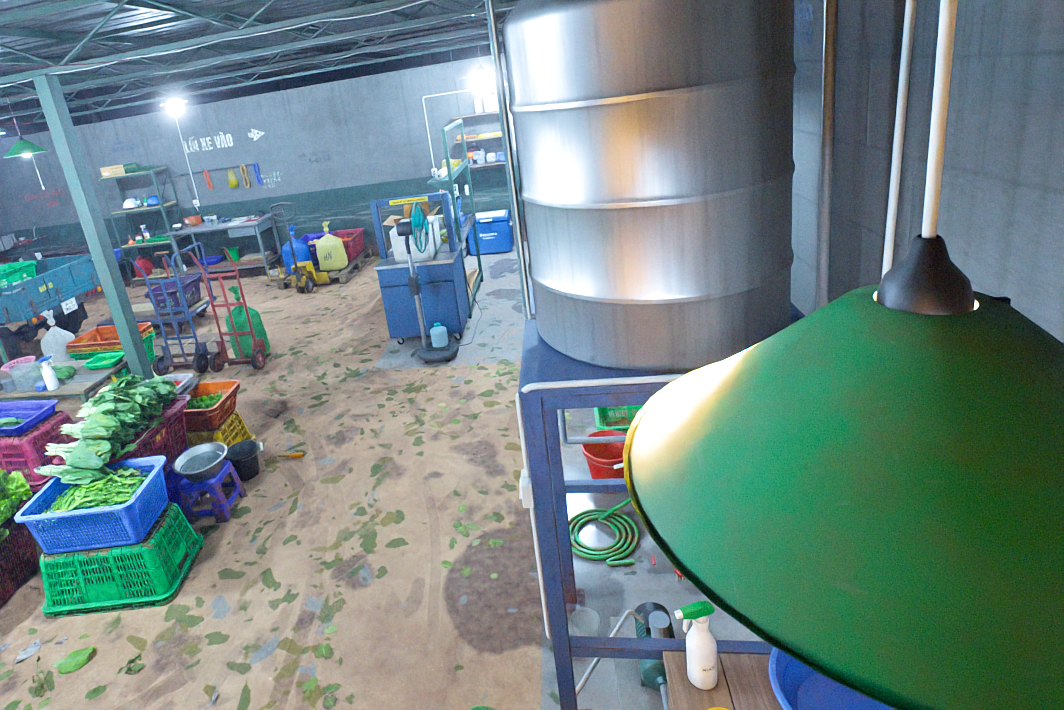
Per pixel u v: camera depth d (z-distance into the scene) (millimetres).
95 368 4246
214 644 2712
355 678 2446
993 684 207
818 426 280
